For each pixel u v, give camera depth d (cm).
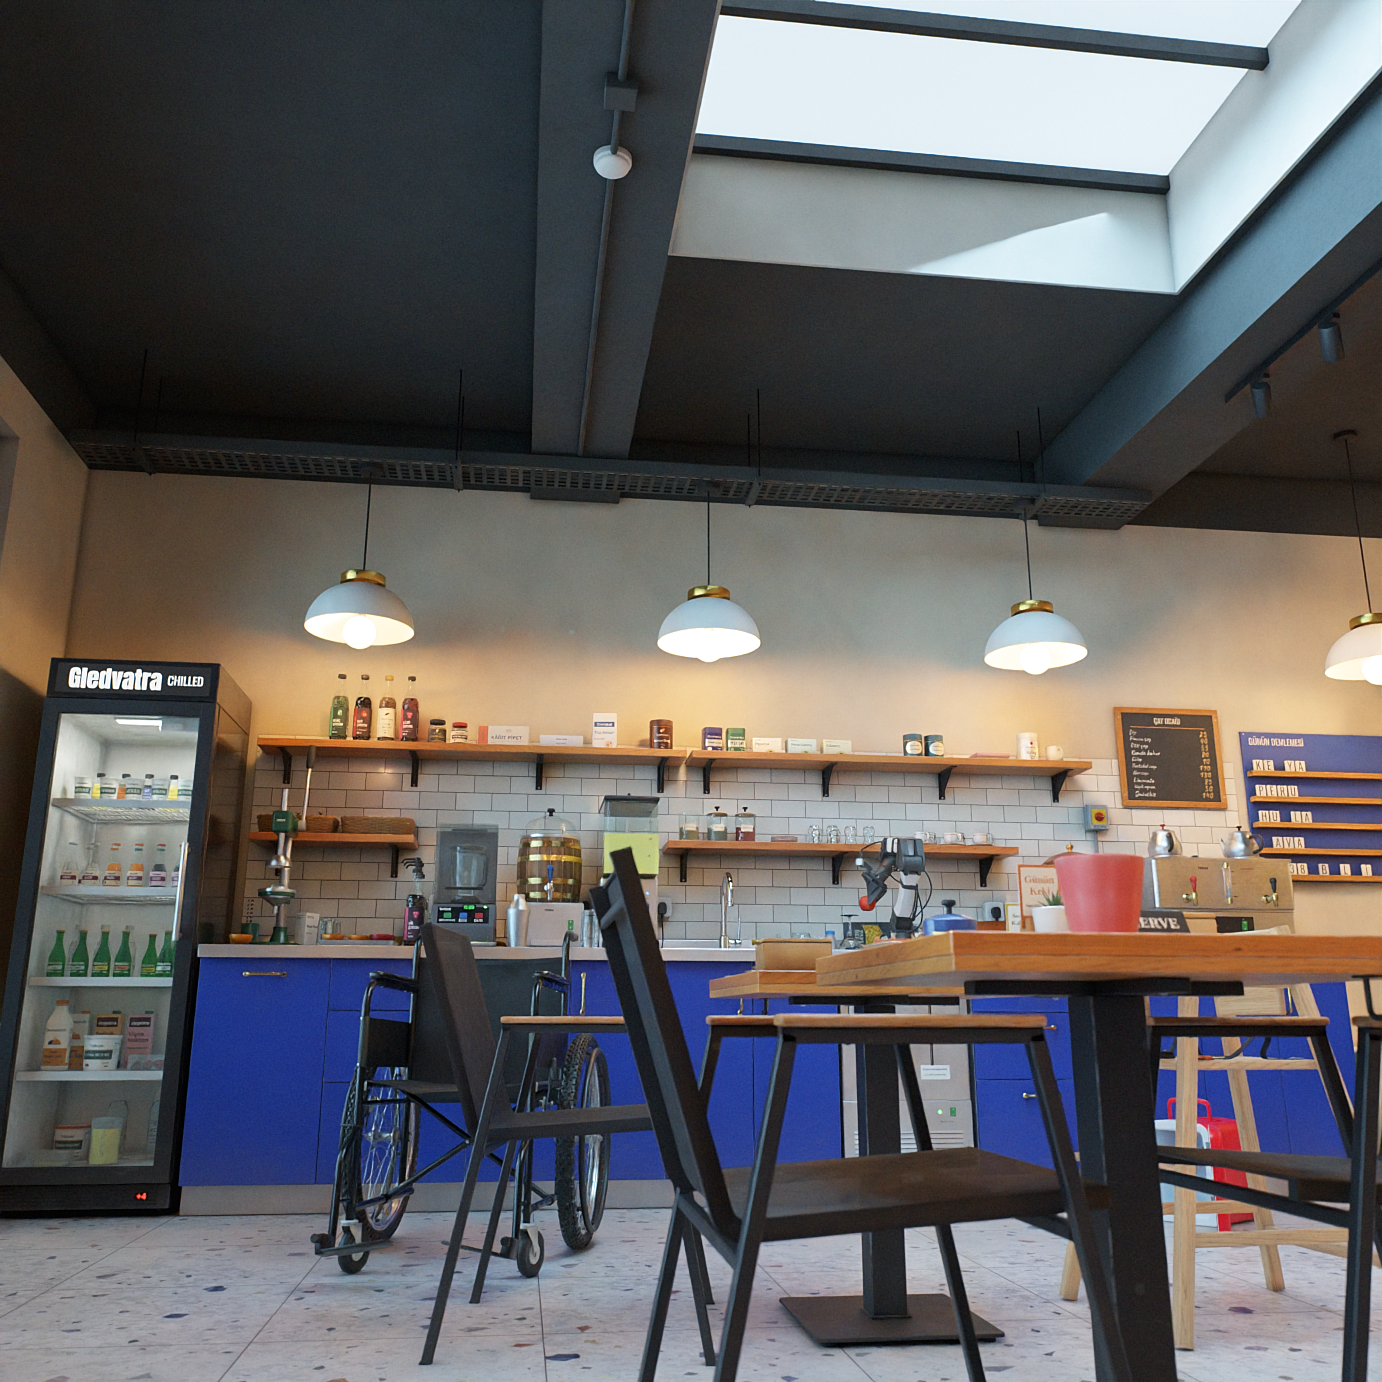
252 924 493.3
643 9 292.4
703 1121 143.6
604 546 566.3
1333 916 566.6
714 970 463.5
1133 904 151.6
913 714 565.1
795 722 556.9
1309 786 579.8
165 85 362.4
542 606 555.4
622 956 191.6
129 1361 245.0
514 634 550.5
